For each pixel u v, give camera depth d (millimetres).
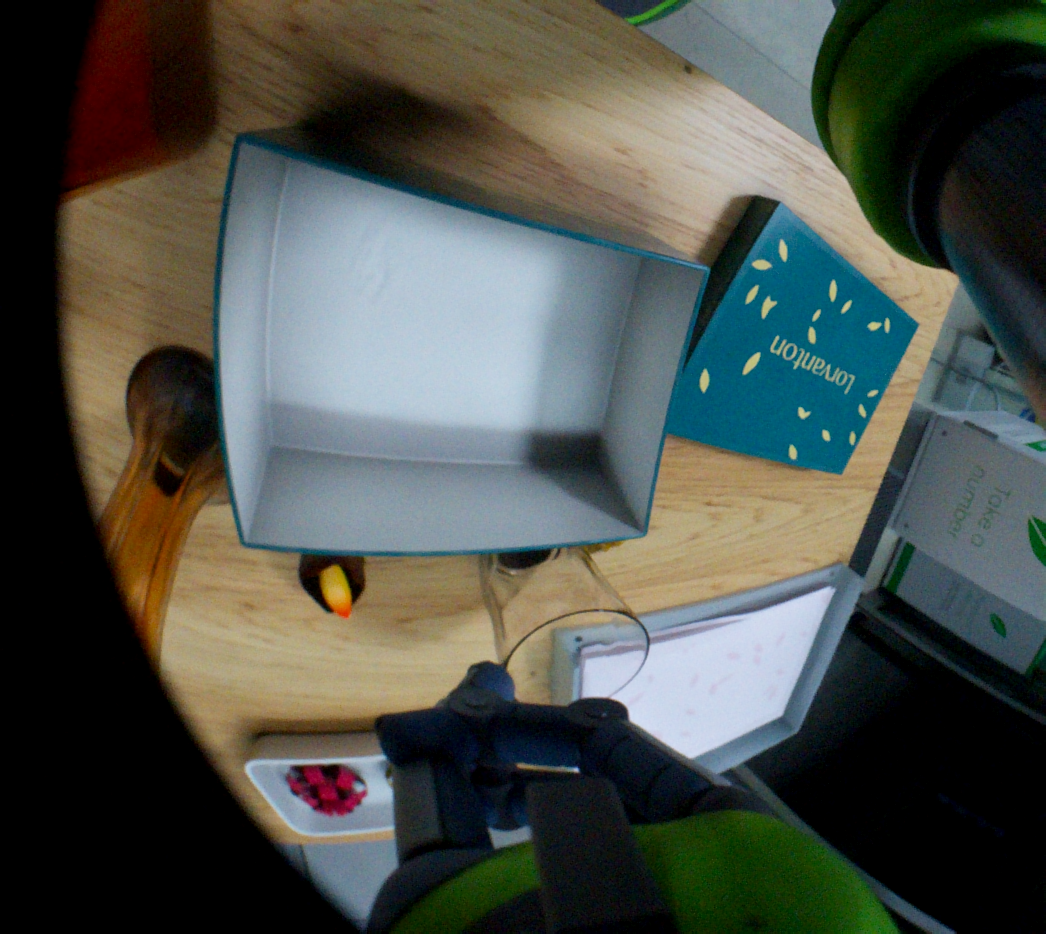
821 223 361
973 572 530
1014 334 73
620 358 243
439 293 158
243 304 62
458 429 171
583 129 205
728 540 354
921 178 98
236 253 55
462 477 164
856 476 485
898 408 517
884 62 99
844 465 414
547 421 215
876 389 424
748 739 1875
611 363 244
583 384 231
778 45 1227
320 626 87
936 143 94
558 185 202
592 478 227
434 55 134
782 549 414
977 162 86
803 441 361
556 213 180
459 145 156
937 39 93
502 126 171
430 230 150
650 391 218
